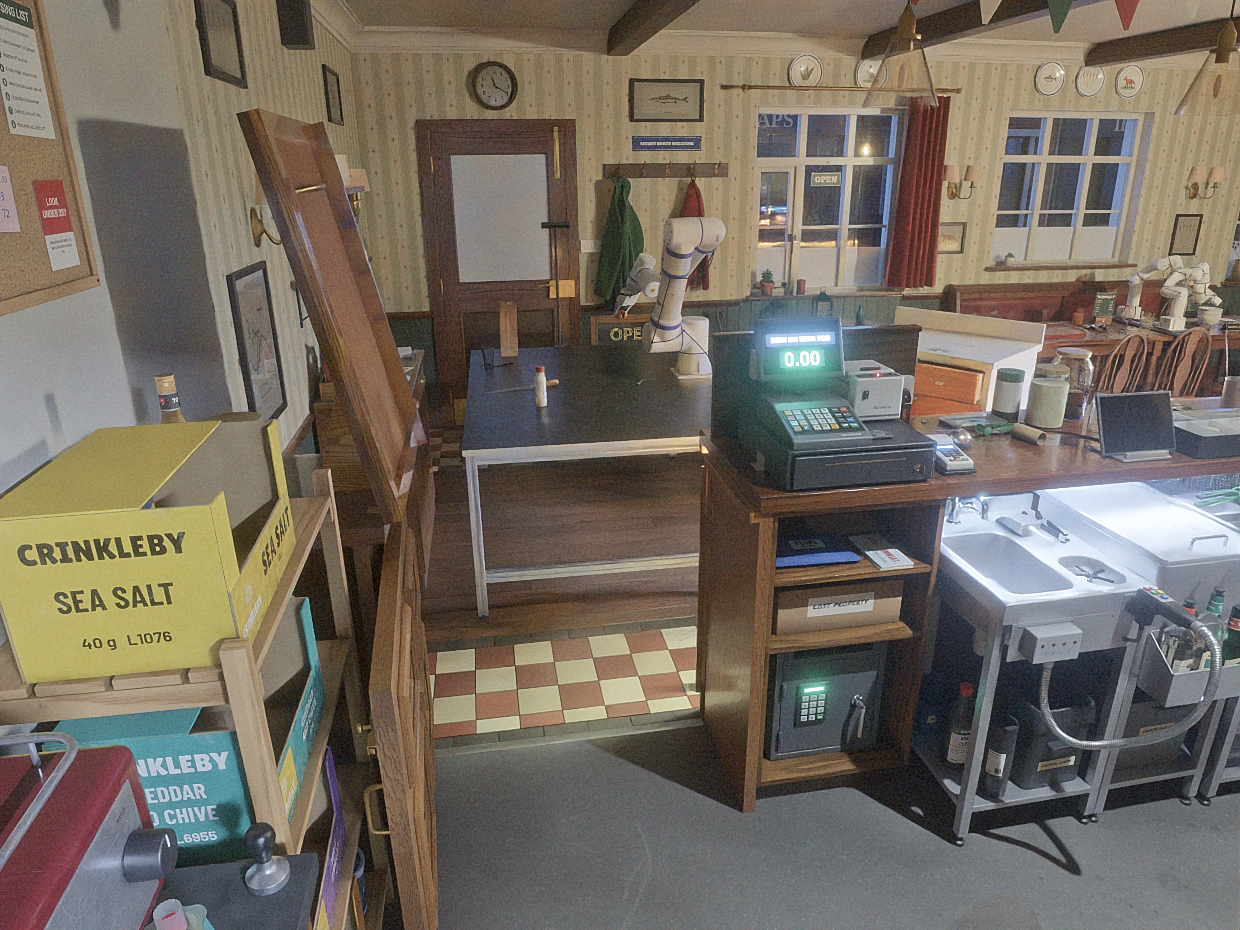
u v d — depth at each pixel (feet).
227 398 7.480
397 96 17.144
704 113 18.342
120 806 2.139
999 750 7.130
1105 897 6.794
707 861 7.264
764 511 6.669
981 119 19.478
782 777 7.823
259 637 3.843
